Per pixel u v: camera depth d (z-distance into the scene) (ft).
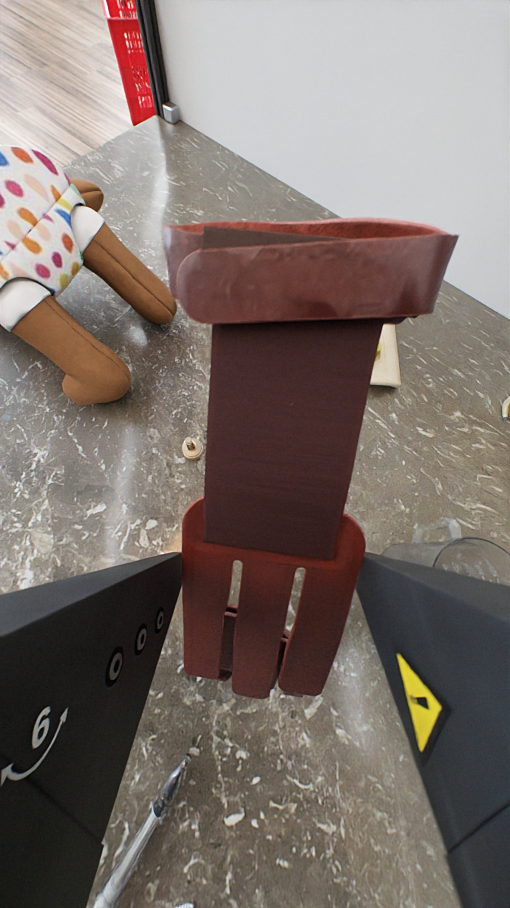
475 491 1.059
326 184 1.380
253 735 0.791
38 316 0.751
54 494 0.943
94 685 0.191
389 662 0.276
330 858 0.727
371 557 0.336
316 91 1.153
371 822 0.755
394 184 1.220
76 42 6.089
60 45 6.010
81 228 0.807
